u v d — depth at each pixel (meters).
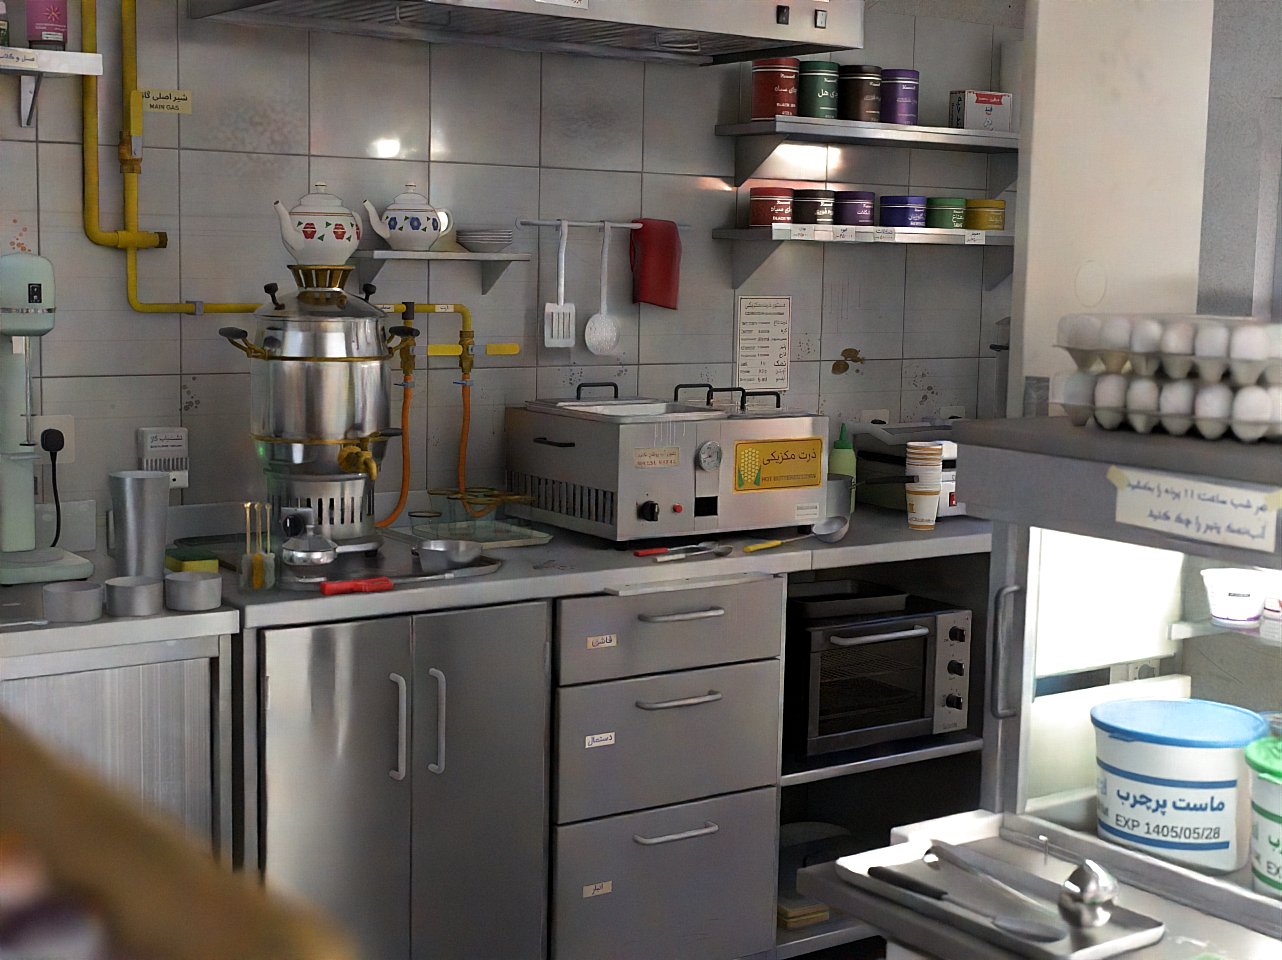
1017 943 1.973
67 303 3.261
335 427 3.179
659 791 3.360
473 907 3.158
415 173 3.622
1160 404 2.156
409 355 3.602
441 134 3.644
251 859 2.935
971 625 3.899
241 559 3.244
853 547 3.559
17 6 3.157
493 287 3.750
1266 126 3.999
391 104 3.576
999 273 4.497
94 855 0.450
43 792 0.481
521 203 3.765
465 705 3.104
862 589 3.940
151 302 3.348
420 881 3.092
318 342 3.162
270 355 3.177
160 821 0.435
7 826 0.501
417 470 3.697
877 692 3.895
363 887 3.031
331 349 3.166
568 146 3.814
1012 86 4.358
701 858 3.433
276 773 2.919
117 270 3.306
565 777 3.237
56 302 3.250
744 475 3.572
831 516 3.836
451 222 3.604
